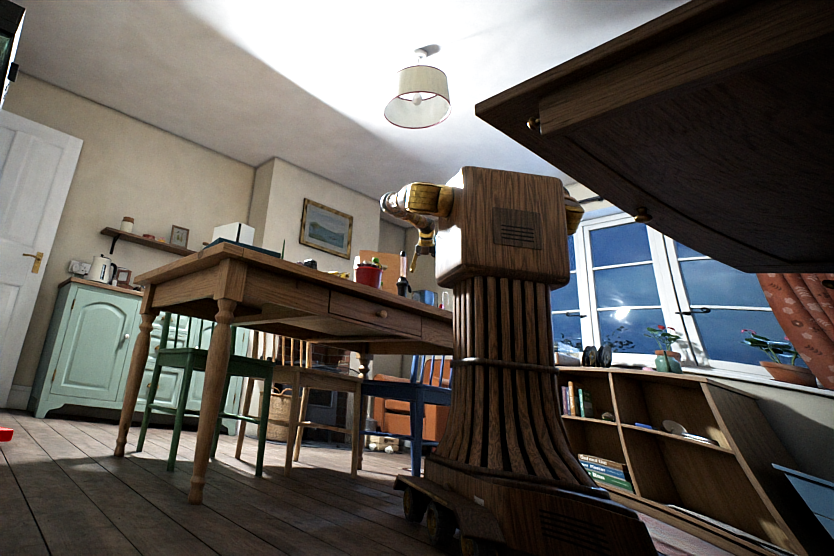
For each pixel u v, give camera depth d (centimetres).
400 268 229.5
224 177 455.7
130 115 415.3
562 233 143.9
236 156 460.2
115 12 299.7
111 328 325.0
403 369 523.9
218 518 122.9
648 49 54.8
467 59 297.6
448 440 137.2
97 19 307.7
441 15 267.8
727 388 297.4
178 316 239.2
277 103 368.1
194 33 308.1
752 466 280.4
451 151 401.7
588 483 115.1
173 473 176.1
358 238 486.6
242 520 124.1
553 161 79.2
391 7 267.4
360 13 274.4
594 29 262.6
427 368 457.3
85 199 380.0
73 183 377.8
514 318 136.1
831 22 46.8
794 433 303.8
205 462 137.5
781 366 310.3
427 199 156.2
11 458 160.4
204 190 440.4
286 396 355.7
